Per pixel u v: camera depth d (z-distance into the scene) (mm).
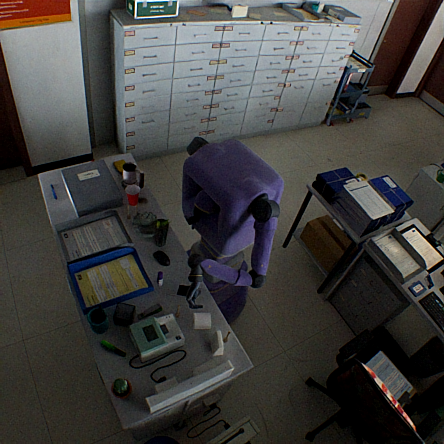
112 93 3159
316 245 2712
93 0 2466
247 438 1634
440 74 5394
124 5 2617
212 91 3246
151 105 3032
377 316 2319
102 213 1854
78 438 1833
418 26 4721
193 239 2955
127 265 1712
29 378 1997
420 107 5634
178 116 3276
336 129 4540
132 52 2568
